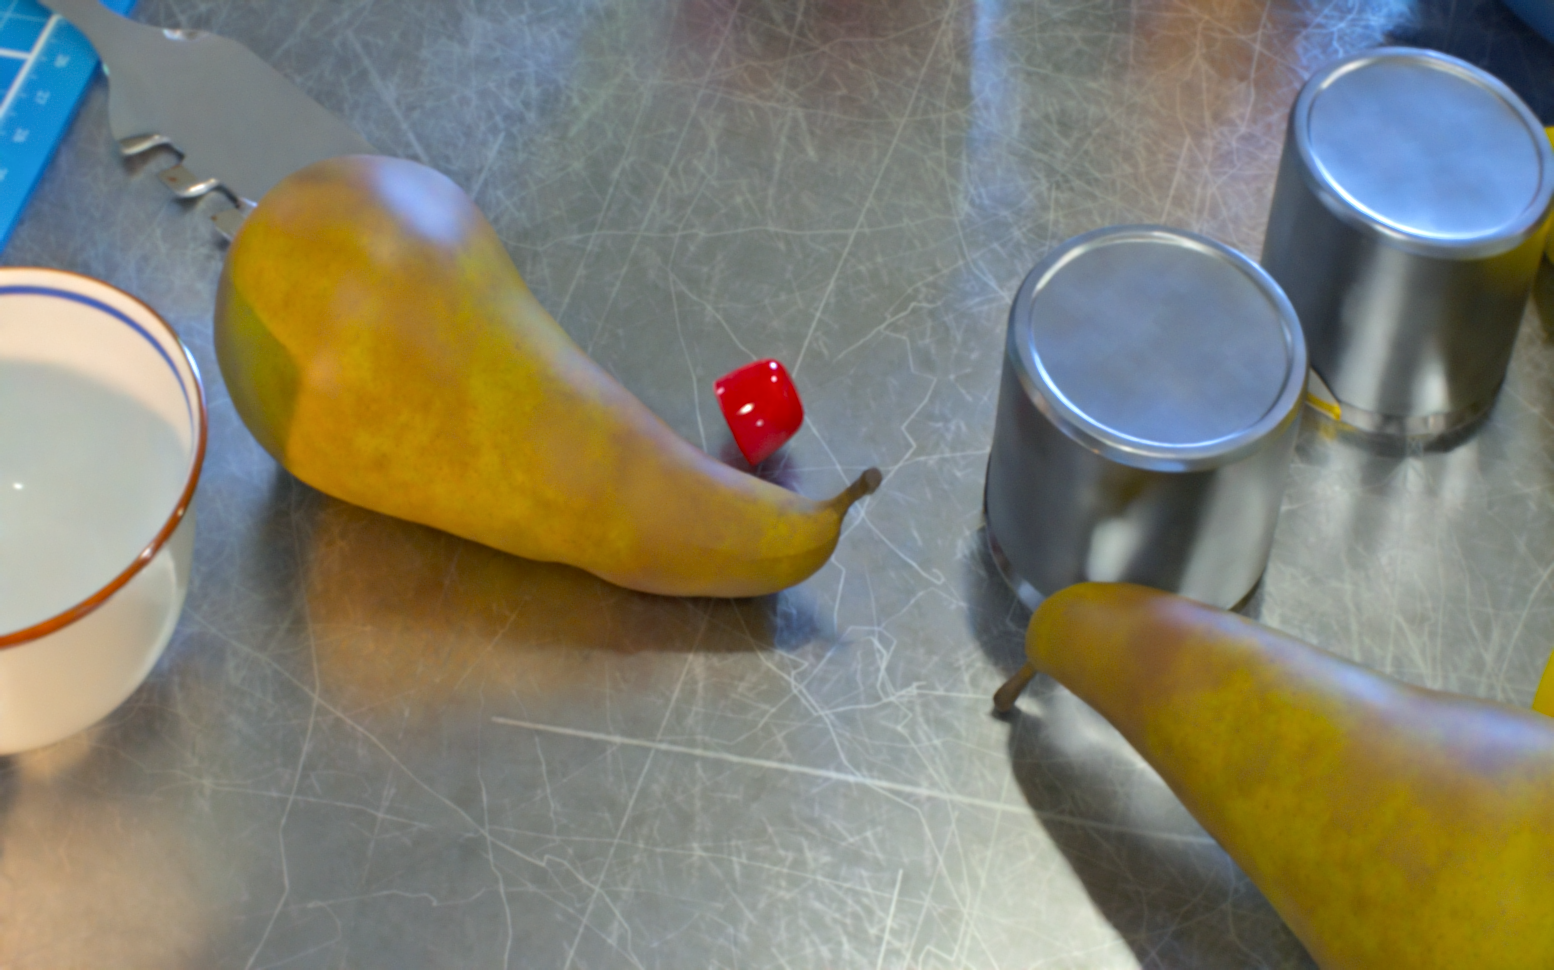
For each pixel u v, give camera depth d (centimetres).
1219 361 49.1
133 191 58.3
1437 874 41.4
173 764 48.4
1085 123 60.8
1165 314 49.8
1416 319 52.5
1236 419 48.2
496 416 48.9
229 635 50.4
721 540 49.6
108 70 59.9
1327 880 42.9
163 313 55.8
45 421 50.4
